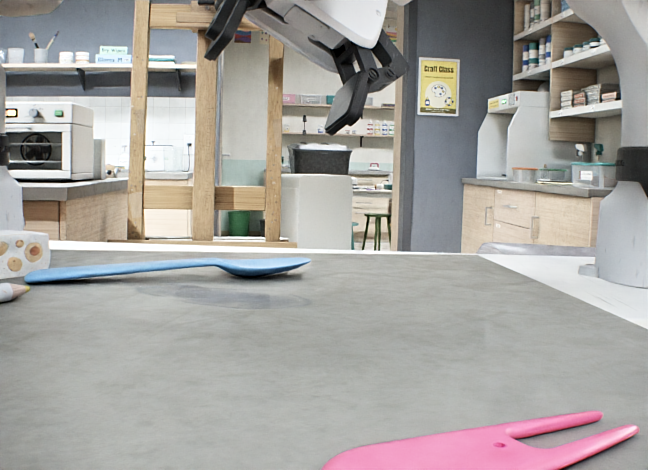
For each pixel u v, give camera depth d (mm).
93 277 369
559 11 3764
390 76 494
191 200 1990
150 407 176
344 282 378
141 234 1972
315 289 354
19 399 176
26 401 175
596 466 144
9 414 164
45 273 343
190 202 1990
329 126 469
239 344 243
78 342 236
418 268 436
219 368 213
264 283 368
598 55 3349
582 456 144
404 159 4445
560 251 2158
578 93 3652
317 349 239
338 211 5624
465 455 142
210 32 428
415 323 282
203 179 1960
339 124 463
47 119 1853
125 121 4206
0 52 4111
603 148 3758
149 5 1974
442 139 4449
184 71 4185
